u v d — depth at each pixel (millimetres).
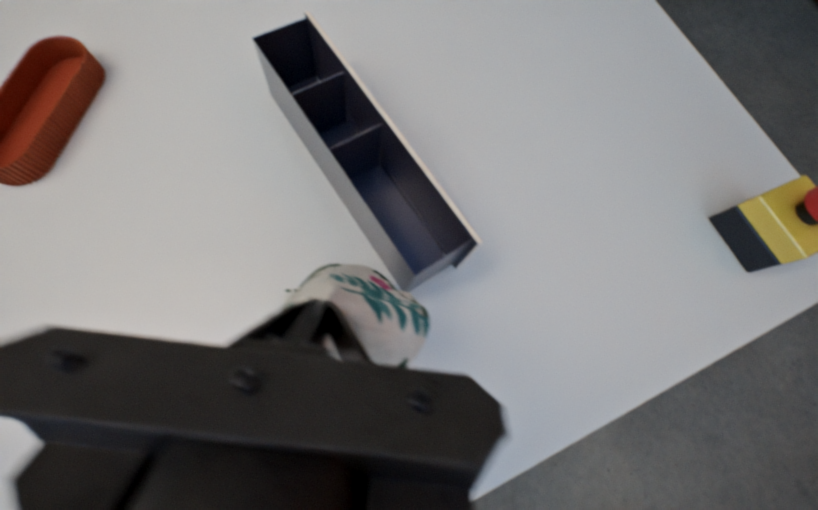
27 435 266
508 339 324
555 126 407
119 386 72
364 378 80
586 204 378
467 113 401
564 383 317
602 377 322
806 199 321
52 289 300
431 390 79
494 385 311
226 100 375
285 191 349
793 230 328
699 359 337
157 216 328
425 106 398
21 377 71
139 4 403
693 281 362
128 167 340
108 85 366
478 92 412
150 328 298
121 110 359
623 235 371
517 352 322
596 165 396
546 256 355
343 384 78
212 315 306
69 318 294
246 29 407
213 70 385
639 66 451
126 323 297
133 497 88
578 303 342
